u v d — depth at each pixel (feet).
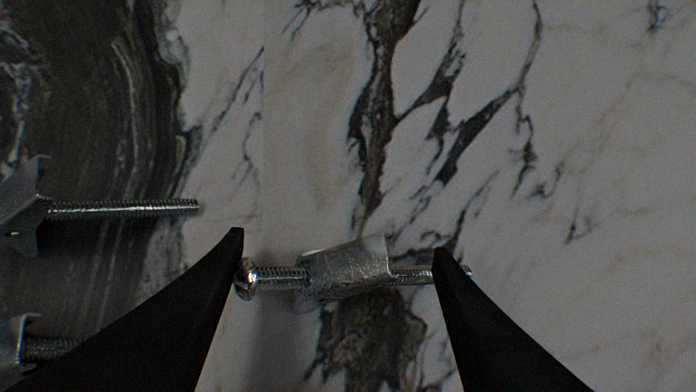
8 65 0.698
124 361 0.336
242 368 0.594
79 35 0.715
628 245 0.650
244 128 0.682
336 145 0.678
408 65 0.717
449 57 0.723
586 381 0.601
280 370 0.594
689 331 0.621
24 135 0.669
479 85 0.711
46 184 0.651
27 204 0.491
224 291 0.475
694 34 0.746
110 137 0.672
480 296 0.472
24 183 0.495
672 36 0.744
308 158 0.672
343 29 0.731
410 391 0.592
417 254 0.639
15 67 0.698
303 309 0.587
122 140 0.671
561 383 0.364
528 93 0.710
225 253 0.500
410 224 0.650
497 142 0.687
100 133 0.673
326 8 0.740
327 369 0.596
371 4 0.745
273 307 0.615
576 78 0.719
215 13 0.732
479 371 0.386
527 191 0.668
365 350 0.603
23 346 0.511
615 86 0.717
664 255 0.648
